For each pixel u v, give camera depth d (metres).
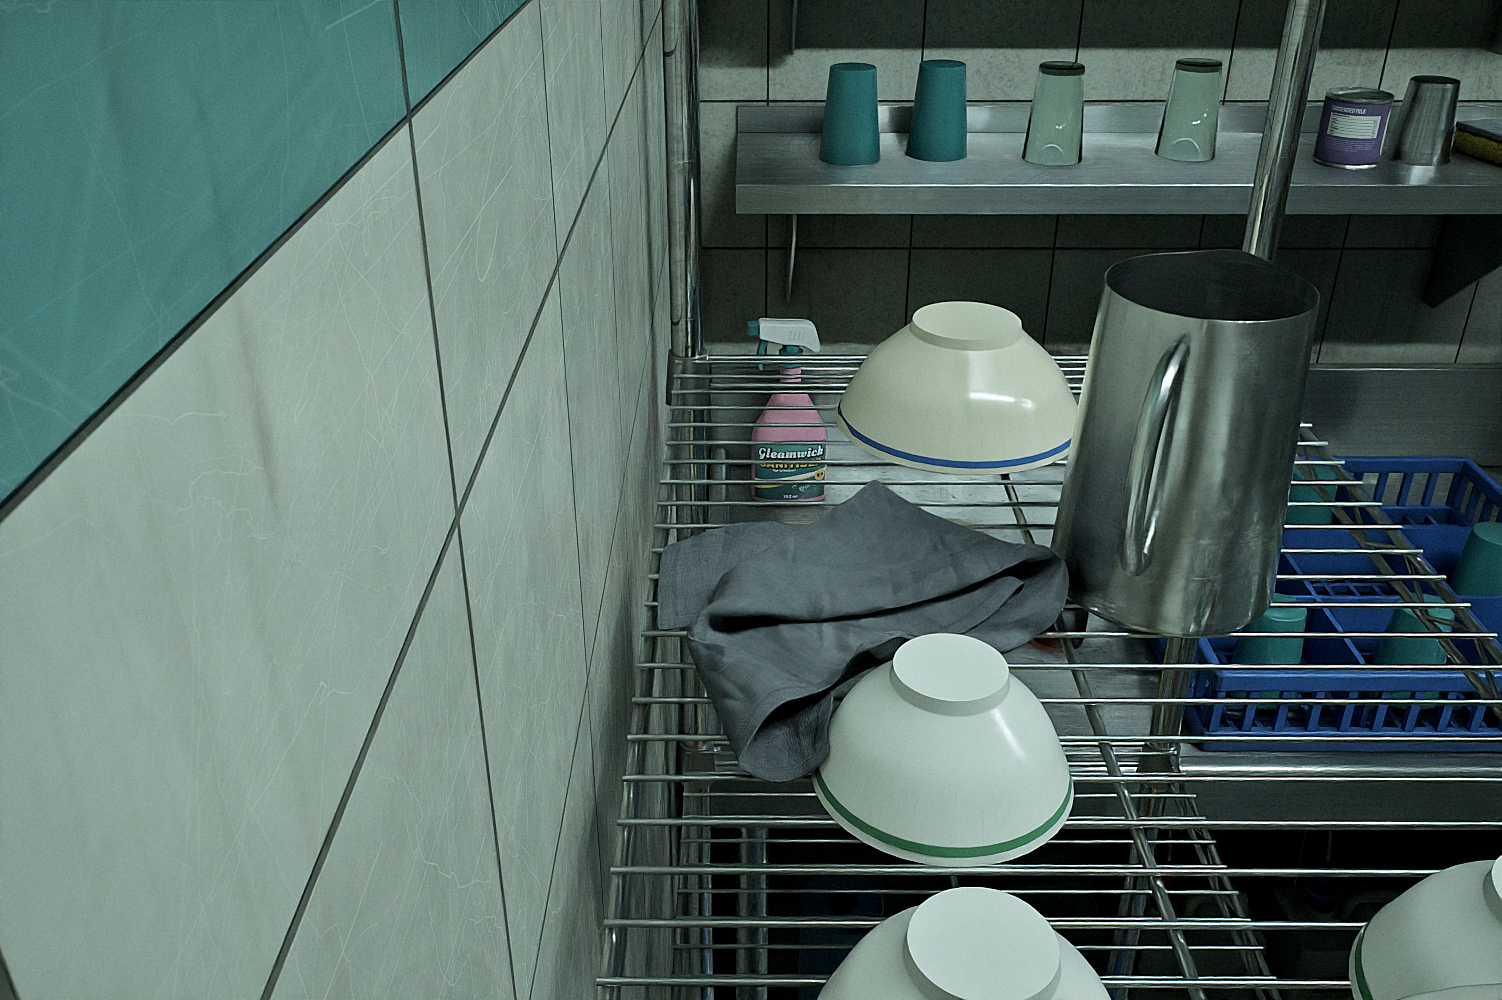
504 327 0.398
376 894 0.261
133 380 0.158
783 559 0.690
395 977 0.275
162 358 0.165
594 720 0.634
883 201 1.518
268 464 0.202
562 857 0.524
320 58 0.226
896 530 0.726
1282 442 0.630
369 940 0.256
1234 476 0.627
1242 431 0.617
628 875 0.562
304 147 0.218
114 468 0.153
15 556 0.132
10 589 0.131
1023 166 1.580
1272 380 0.609
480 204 0.362
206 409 0.179
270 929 0.203
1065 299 1.850
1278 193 0.933
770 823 0.552
